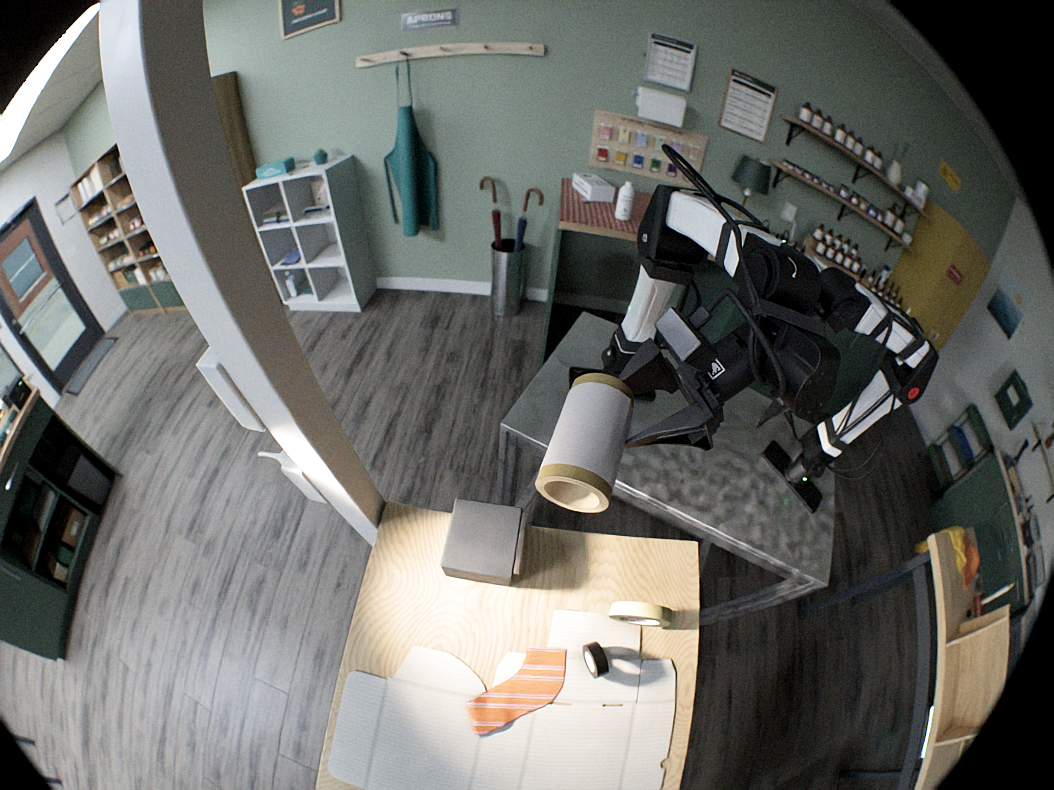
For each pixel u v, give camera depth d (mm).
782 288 238
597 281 2225
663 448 695
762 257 241
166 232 165
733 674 1045
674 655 477
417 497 1571
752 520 592
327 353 2115
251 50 978
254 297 255
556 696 449
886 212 1020
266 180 1553
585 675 468
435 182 1829
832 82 645
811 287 233
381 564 580
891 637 900
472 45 1108
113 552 1212
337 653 1144
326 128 1532
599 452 291
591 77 1188
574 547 604
